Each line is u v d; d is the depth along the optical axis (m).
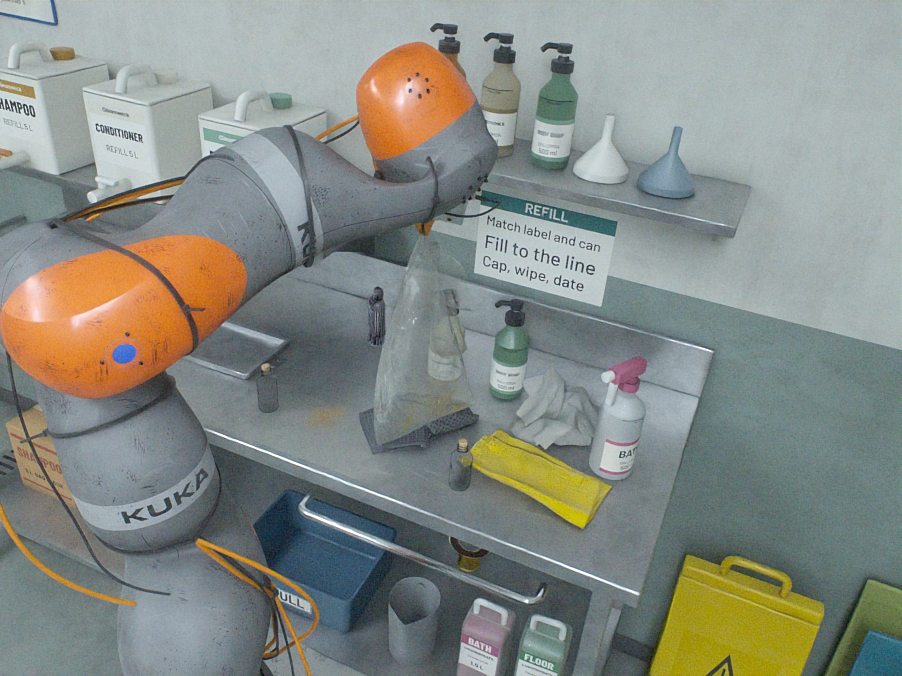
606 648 1.892
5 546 2.302
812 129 1.365
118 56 1.918
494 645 1.661
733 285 1.550
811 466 1.663
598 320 1.690
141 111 1.609
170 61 1.860
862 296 1.460
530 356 1.765
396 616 1.726
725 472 1.757
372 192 0.770
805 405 1.605
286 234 0.731
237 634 0.853
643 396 1.665
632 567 1.257
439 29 1.555
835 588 1.779
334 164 0.751
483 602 1.673
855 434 1.590
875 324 1.474
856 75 1.301
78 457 0.733
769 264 1.502
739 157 1.435
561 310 1.716
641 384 1.703
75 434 0.725
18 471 2.252
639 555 1.280
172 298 0.639
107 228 2.155
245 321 1.800
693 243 1.544
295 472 1.418
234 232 0.690
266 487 2.269
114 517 0.748
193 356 1.638
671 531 1.896
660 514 1.365
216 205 0.689
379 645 1.852
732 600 1.624
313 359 1.690
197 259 0.659
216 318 0.687
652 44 1.407
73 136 1.812
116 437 0.731
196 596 0.847
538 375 1.702
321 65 1.700
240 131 1.530
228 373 1.614
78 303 0.606
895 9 1.239
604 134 1.395
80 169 1.848
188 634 0.829
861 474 1.625
